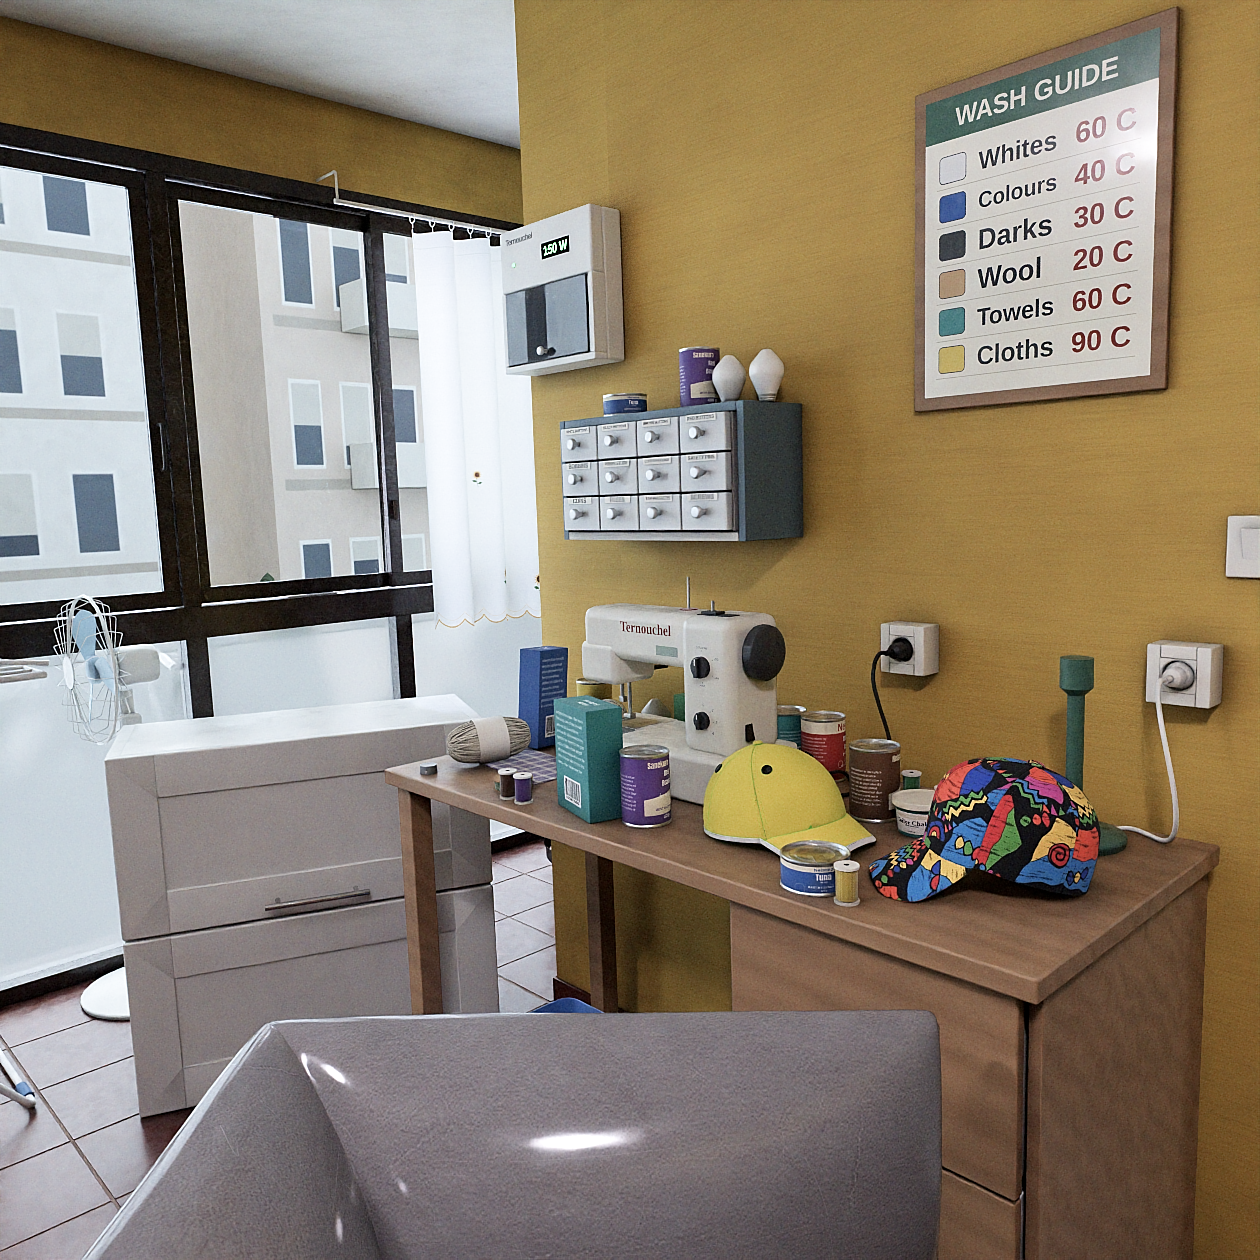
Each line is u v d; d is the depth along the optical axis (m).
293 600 3.119
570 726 1.572
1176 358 1.381
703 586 2.051
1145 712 1.461
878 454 1.729
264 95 2.965
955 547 1.646
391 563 3.364
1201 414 1.367
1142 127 1.368
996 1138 1.079
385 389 3.305
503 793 1.682
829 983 1.218
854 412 1.754
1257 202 1.294
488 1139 0.935
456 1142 0.935
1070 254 1.453
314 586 3.222
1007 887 1.244
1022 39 1.481
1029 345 1.510
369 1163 0.942
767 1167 0.939
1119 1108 1.209
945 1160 1.128
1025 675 1.585
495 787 1.738
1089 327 1.446
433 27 2.650
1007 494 1.573
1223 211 1.322
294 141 3.034
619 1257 0.905
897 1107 0.984
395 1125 0.951
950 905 1.196
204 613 2.939
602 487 1.967
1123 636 1.472
